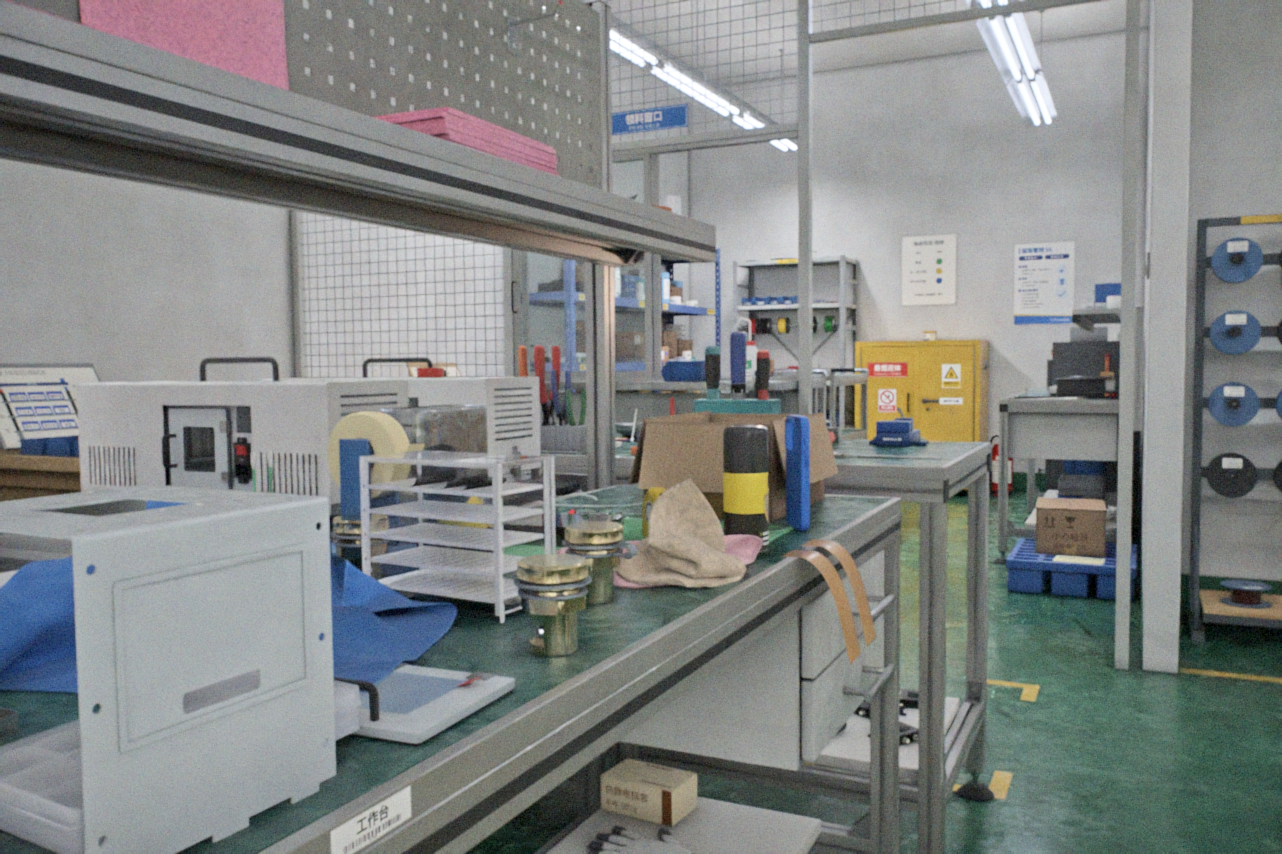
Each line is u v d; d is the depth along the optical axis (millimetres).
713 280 8733
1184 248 3155
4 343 3513
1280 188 3800
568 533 952
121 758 437
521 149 1250
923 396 7569
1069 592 4303
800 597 1184
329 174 953
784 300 8076
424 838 562
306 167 919
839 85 8176
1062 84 7475
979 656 2304
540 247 1575
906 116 7965
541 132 1653
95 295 3816
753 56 7804
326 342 4903
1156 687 3100
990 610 4081
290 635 519
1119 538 3263
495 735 623
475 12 1485
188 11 1037
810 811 2265
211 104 819
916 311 8017
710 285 8747
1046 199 7566
